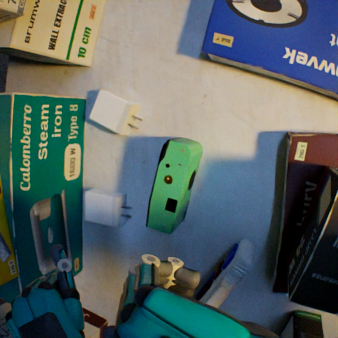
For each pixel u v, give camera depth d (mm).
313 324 338
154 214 364
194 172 376
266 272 387
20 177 338
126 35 412
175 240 426
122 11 409
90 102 445
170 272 138
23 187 344
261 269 389
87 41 408
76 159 443
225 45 331
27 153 344
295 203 324
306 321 344
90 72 439
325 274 232
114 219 423
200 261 418
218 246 406
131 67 415
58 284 209
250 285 397
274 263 381
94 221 436
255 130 370
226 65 371
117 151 440
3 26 285
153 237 438
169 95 402
